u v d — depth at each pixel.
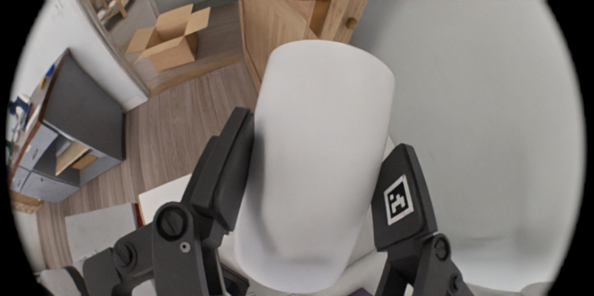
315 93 0.060
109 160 0.878
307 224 0.062
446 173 0.303
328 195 0.061
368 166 0.065
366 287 0.247
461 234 0.272
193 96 1.247
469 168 0.241
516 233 0.121
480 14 0.111
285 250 0.063
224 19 1.610
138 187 0.961
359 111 0.060
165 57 1.168
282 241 0.063
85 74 0.531
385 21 0.306
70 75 0.378
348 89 0.059
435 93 0.276
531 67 0.066
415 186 0.053
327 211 0.062
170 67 1.298
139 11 1.653
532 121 0.090
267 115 0.069
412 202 0.051
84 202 0.773
